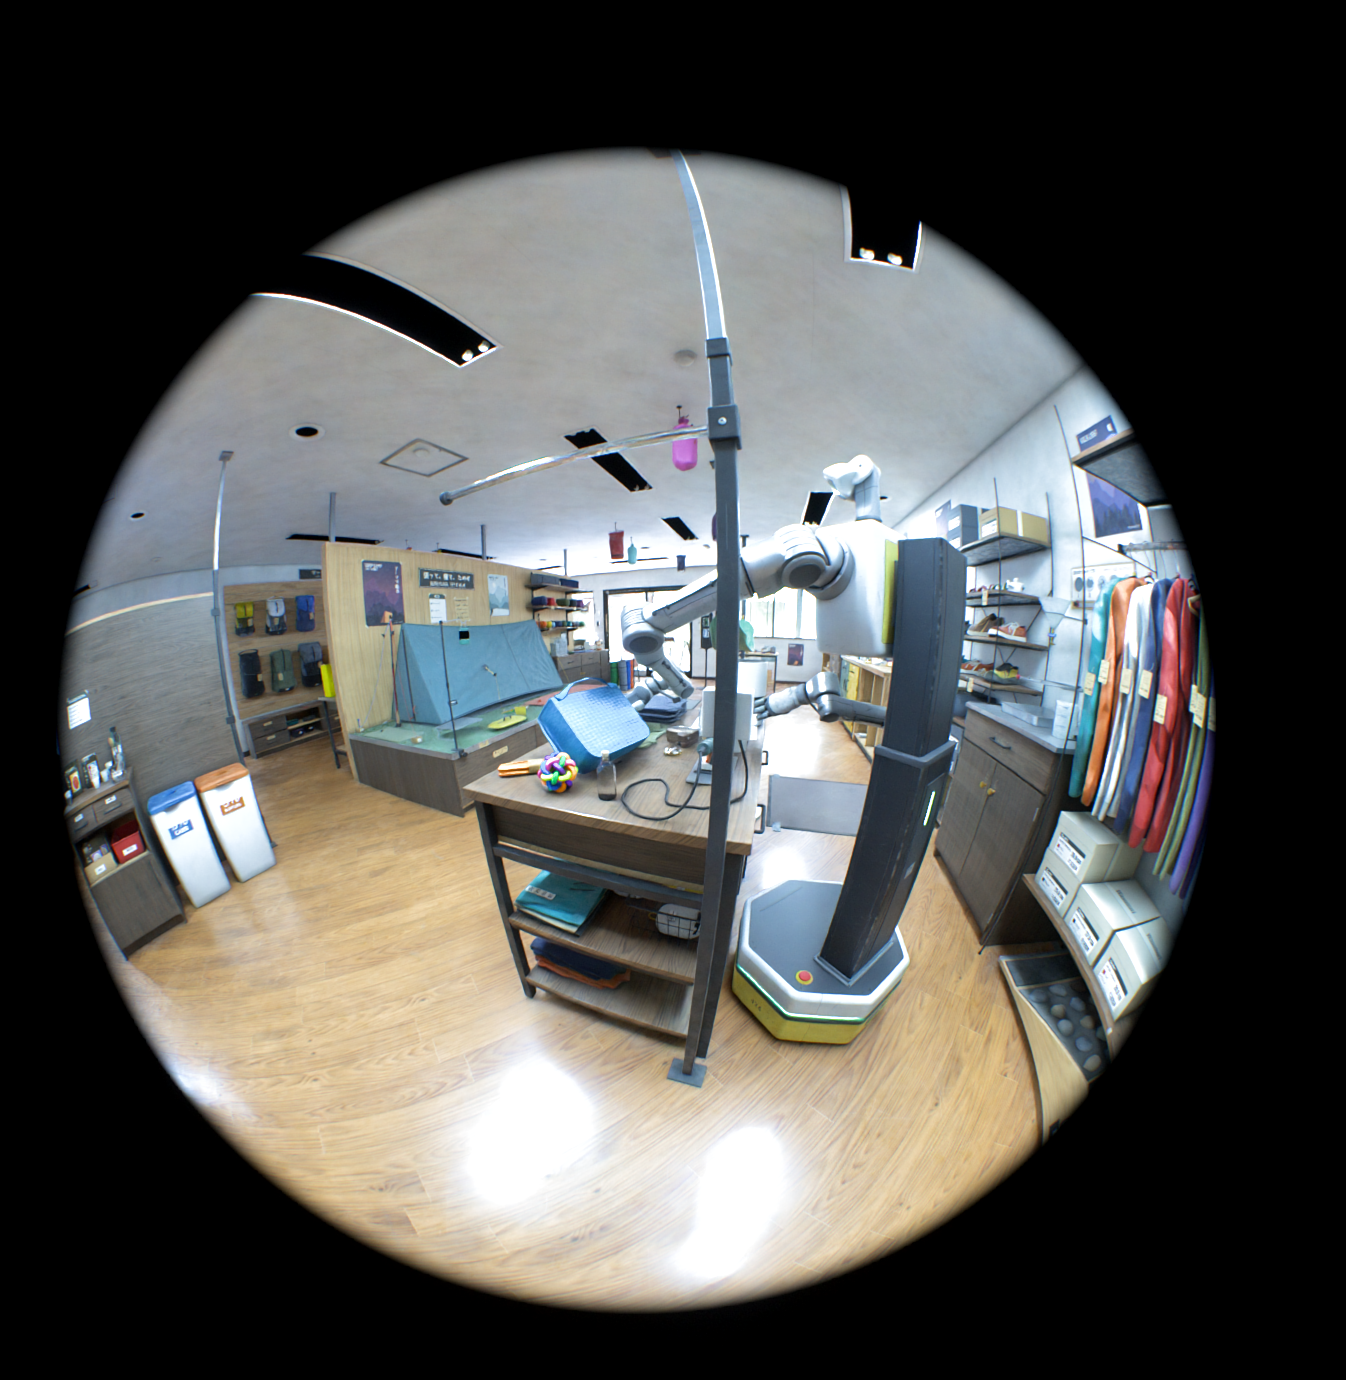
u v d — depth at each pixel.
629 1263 0.240
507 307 0.815
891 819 0.654
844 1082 0.654
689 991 0.924
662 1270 0.216
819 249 0.451
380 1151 0.414
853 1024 0.717
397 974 1.022
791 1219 0.311
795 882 1.194
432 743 2.276
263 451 1.148
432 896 1.461
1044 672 1.197
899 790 0.633
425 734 2.506
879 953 0.821
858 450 1.908
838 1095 0.621
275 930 1.053
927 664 0.562
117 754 0.618
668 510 3.669
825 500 3.151
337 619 2.350
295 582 3.629
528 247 0.522
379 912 1.312
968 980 0.838
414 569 2.982
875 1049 0.725
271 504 1.820
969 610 1.977
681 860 0.674
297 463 1.458
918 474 2.022
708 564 7.078
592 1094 0.706
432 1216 0.279
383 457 1.798
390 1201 0.275
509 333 0.975
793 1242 0.240
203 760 1.228
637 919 0.813
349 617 2.450
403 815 2.178
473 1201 0.361
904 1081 0.593
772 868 1.660
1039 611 1.193
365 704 2.697
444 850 1.825
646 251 0.589
